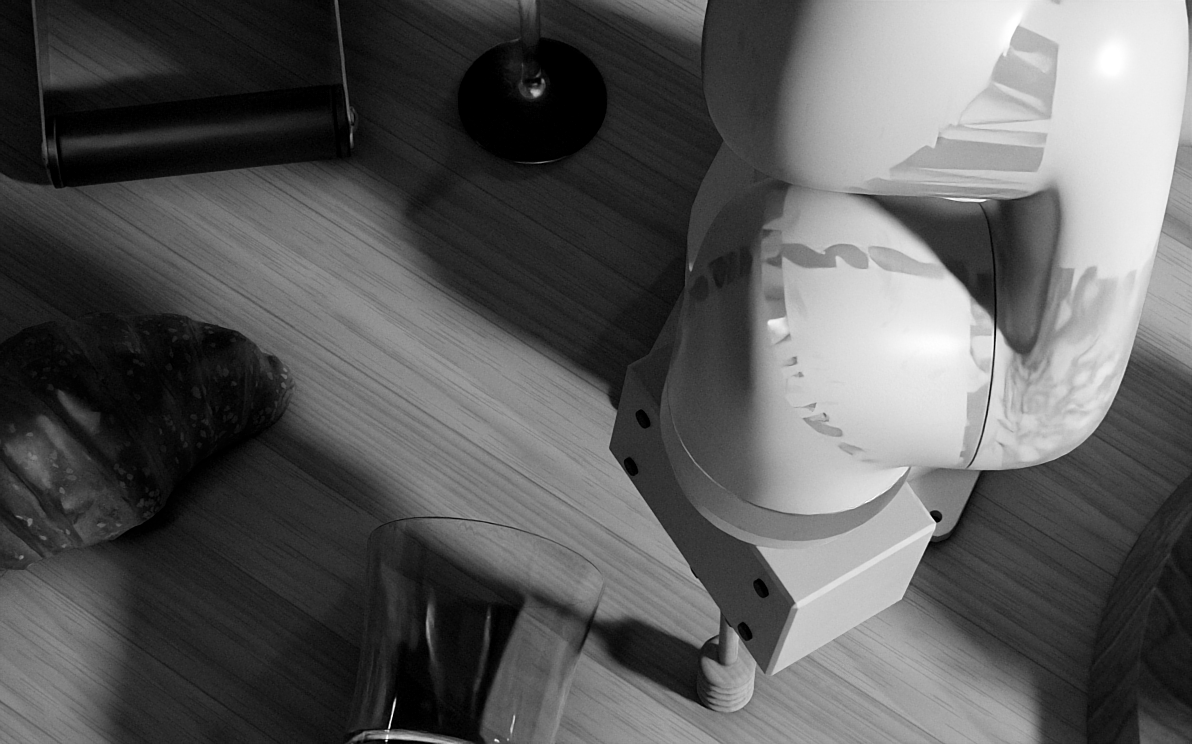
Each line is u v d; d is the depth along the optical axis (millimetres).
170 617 1167
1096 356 876
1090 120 825
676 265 1235
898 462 906
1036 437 894
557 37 1285
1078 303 863
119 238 1242
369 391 1210
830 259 872
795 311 869
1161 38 829
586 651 1160
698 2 1293
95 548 1180
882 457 901
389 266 1236
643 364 991
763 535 951
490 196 1250
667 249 1239
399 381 1212
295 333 1222
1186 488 1179
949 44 810
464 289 1231
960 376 880
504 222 1245
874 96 818
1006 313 880
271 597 1171
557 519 1185
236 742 1144
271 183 1253
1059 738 1144
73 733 1146
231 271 1235
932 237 884
